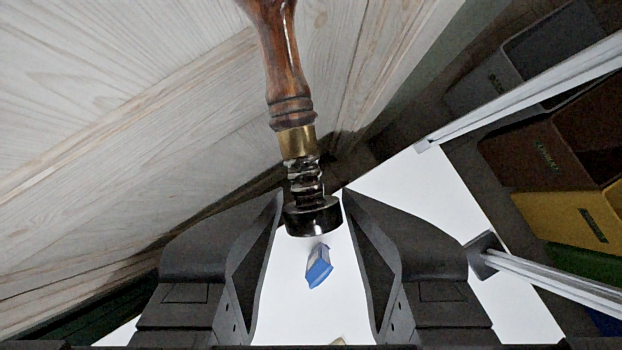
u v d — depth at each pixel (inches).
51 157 9.49
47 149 9.46
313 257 13.88
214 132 14.78
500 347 2.27
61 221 14.11
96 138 9.91
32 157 9.40
